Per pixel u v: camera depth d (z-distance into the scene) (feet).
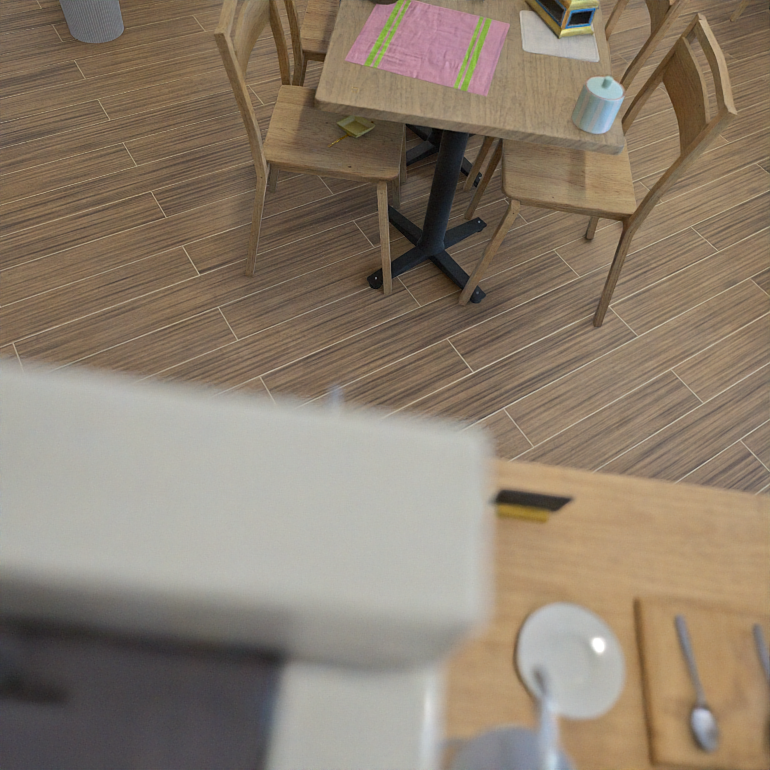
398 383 6.453
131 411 0.891
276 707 1.581
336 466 0.877
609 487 2.741
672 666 2.299
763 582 2.576
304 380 6.361
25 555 0.774
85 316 6.519
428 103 4.947
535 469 2.753
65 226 7.150
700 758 2.144
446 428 0.931
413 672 1.048
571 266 7.602
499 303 7.170
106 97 8.455
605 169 6.251
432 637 0.840
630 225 5.869
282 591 0.782
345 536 0.825
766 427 6.614
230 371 6.332
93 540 0.790
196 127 8.300
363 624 0.815
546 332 7.010
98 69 8.768
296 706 1.004
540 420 6.383
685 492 2.765
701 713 2.208
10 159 7.643
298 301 6.898
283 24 9.839
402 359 6.621
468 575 0.813
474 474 0.892
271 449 0.881
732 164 9.040
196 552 0.794
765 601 2.534
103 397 0.898
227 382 6.260
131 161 7.830
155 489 0.833
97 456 0.850
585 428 6.385
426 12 5.687
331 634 0.890
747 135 9.479
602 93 4.733
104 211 7.332
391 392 6.387
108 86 8.586
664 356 6.994
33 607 0.952
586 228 7.993
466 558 0.825
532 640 2.314
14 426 0.861
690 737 2.176
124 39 9.213
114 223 7.247
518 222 7.926
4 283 6.639
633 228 5.889
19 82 8.450
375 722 1.003
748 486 6.210
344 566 0.804
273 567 0.794
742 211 8.491
